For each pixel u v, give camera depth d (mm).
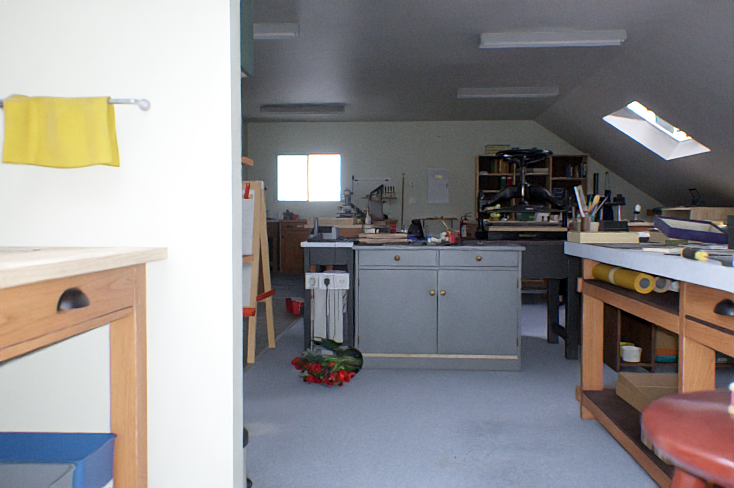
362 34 5658
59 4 1629
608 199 10570
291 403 3193
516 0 4780
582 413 2948
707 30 5054
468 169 10772
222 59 1609
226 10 1604
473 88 8010
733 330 1600
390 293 3874
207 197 1626
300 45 6025
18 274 1001
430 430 2795
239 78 1698
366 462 2432
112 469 1508
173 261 1638
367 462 2432
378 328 3887
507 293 3830
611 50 6227
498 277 3830
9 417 1682
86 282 1295
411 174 10835
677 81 6165
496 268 3830
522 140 10697
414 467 2385
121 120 1632
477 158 10411
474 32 5599
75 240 1652
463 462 2435
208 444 1651
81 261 1192
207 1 1606
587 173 10318
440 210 10829
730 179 7690
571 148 10653
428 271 3854
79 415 1670
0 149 1654
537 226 4333
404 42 5916
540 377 3719
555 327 4577
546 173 10355
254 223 4170
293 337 4922
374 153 10860
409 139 10814
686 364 1887
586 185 10370
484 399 3268
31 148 1578
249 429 2807
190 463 1656
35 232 1657
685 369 1888
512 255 3819
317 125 10902
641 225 6087
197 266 1635
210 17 1607
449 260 3844
